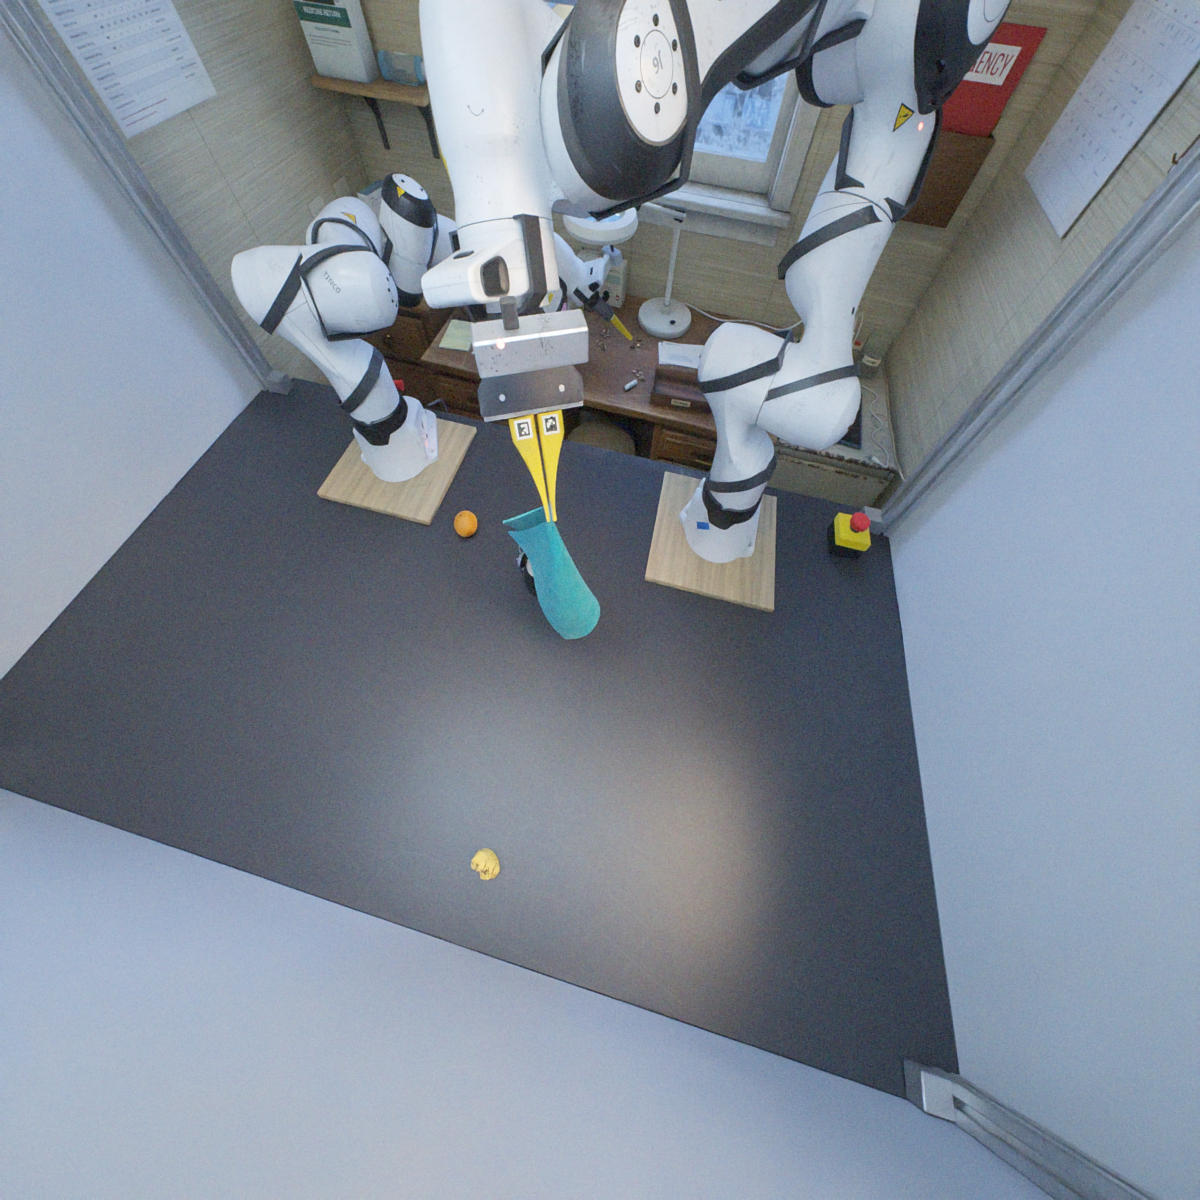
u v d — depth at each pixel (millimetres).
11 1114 183
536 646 796
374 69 1160
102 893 412
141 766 675
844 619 849
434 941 575
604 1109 319
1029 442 630
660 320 1392
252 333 1177
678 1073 414
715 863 647
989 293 988
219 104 996
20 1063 208
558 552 532
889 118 449
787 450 1237
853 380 554
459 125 296
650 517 947
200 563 847
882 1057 555
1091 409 546
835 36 408
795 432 595
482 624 812
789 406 576
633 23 242
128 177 738
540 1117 287
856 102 467
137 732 698
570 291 1146
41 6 723
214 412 983
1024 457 633
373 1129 234
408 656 776
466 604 830
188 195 974
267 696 733
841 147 486
